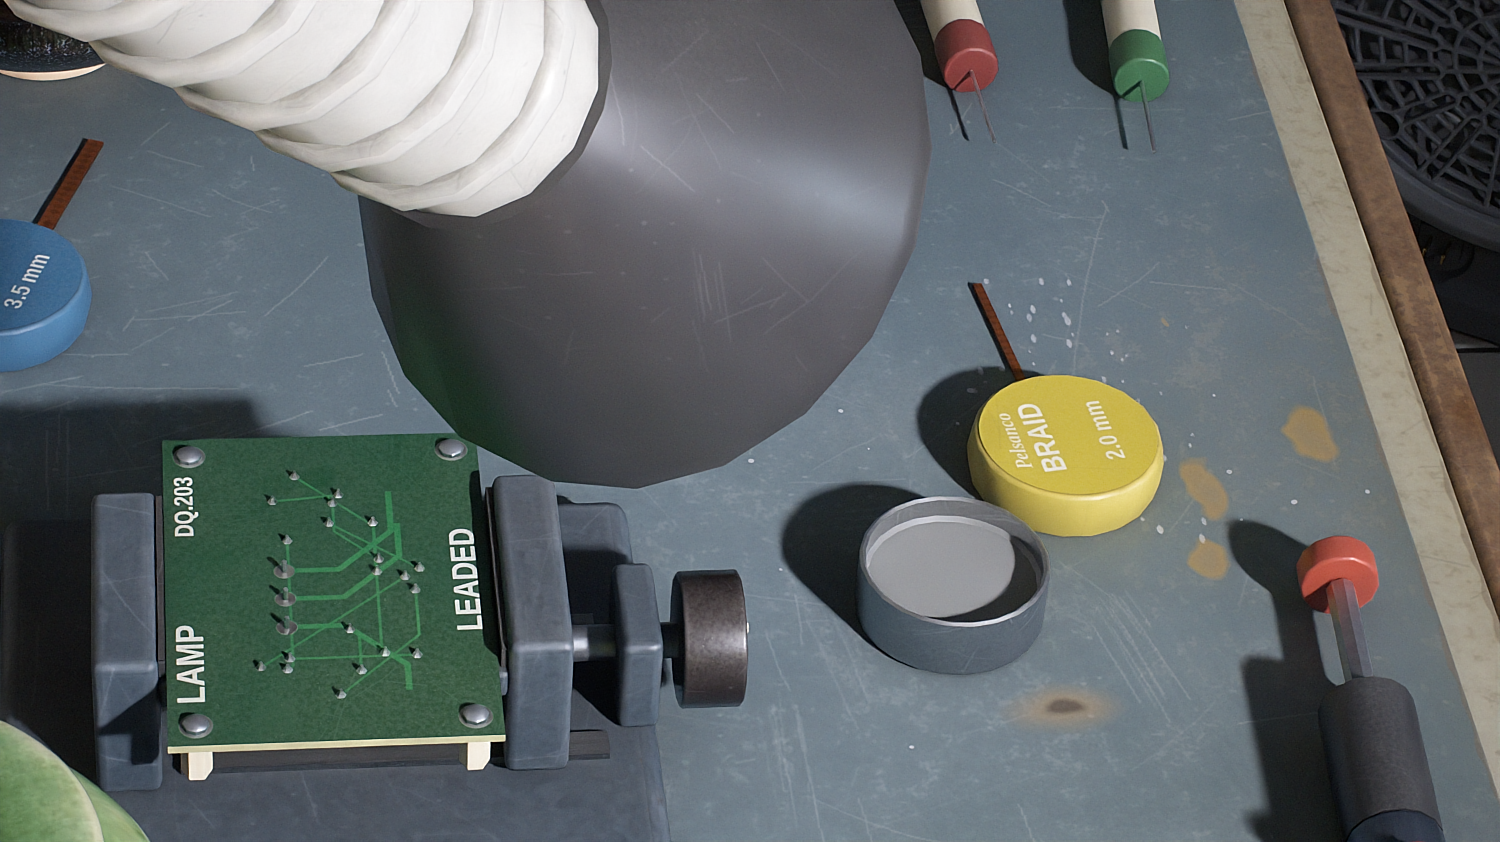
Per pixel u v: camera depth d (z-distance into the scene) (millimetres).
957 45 1001
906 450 911
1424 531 905
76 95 985
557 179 668
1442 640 878
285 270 943
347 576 811
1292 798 842
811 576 880
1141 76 1004
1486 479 919
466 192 658
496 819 808
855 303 694
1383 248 976
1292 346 945
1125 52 1004
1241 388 933
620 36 671
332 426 906
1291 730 856
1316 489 910
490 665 796
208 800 807
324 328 929
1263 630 877
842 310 694
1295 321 952
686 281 682
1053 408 907
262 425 905
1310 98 1017
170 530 818
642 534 887
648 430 700
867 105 695
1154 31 1012
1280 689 864
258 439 839
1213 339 945
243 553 814
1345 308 959
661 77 673
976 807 835
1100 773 843
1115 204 979
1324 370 940
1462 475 919
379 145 639
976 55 1001
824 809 832
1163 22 1033
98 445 897
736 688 822
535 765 813
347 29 615
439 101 636
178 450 835
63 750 814
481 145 653
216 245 948
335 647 797
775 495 898
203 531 818
